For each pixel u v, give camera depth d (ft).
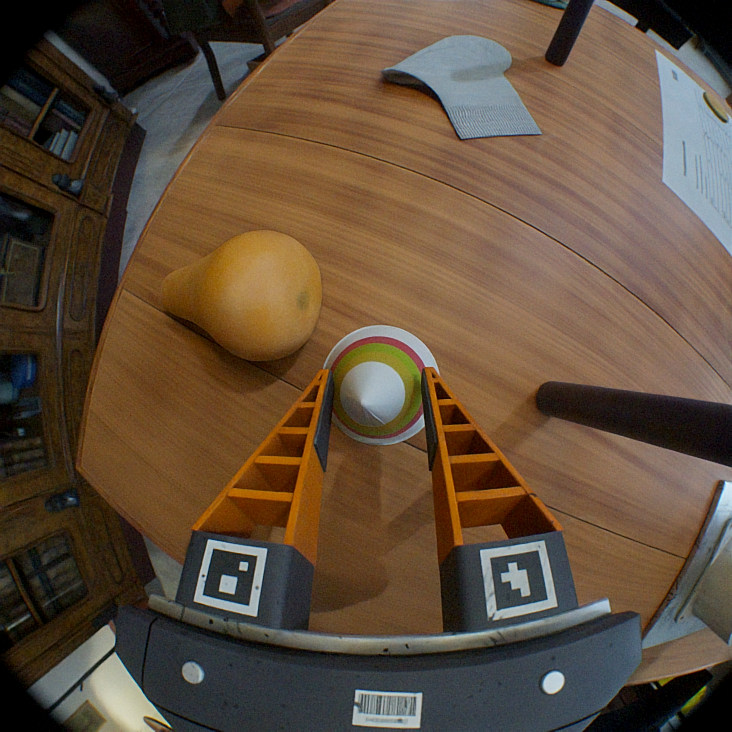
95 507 2.680
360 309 0.589
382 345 0.471
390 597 0.591
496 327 0.566
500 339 0.566
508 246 0.561
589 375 0.549
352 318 0.591
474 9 0.542
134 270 0.640
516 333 0.563
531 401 0.562
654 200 0.517
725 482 0.472
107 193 2.885
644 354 0.533
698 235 0.501
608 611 0.167
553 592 0.173
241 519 0.292
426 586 0.583
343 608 0.601
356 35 0.581
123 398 0.646
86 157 2.320
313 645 0.183
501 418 0.567
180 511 0.634
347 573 0.598
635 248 0.530
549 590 0.175
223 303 0.387
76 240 2.504
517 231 0.559
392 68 0.516
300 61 0.596
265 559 0.212
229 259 0.389
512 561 0.199
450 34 0.556
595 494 0.547
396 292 0.583
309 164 0.595
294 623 0.199
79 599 2.046
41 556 1.754
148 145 3.353
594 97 0.521
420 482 0.583
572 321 0.551
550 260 0.553
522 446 0.564
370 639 0.187
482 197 0.564
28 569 1.496
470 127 0.554
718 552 0.450
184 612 0.193
